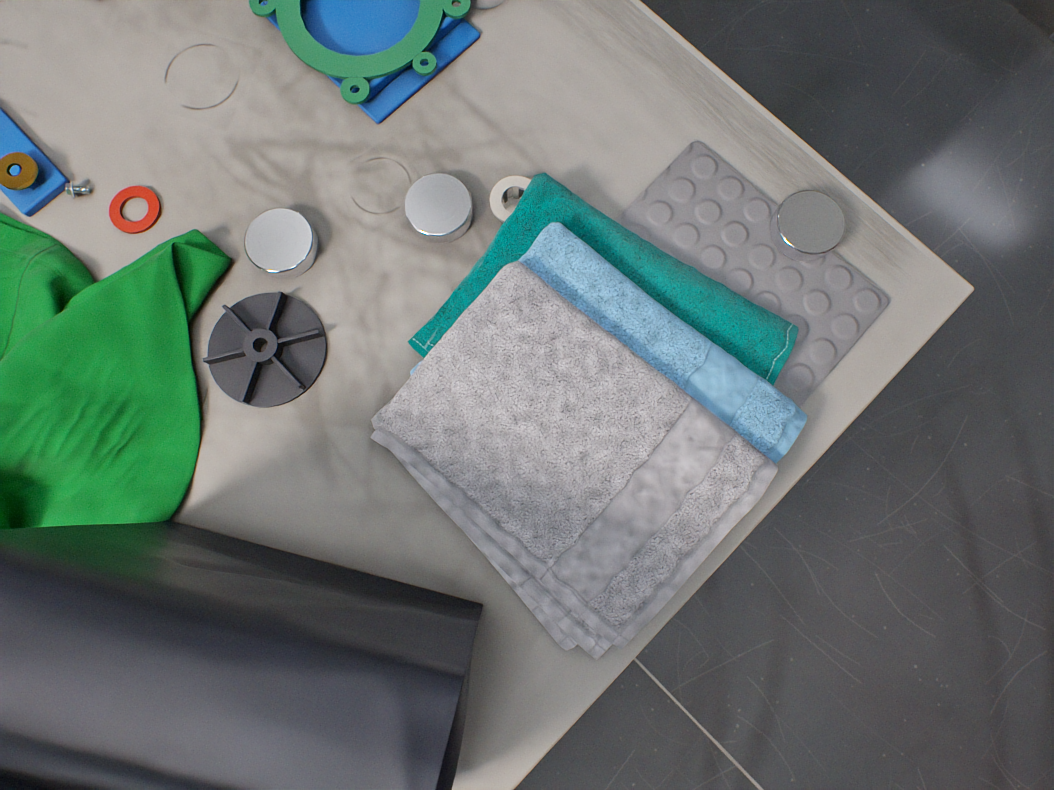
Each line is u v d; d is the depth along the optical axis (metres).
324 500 0.428
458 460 0.410
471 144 0.475
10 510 0.407
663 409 0.388
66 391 0.407
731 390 0.402
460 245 0.461
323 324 0.450
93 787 0.221
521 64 0.487
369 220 0.464
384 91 0.477
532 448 0.394
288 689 0.238
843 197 0.470
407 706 0.240
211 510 0.427
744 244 0.458
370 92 0.469
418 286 0.455
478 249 0.461
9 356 0.398
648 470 0.385
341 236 0.462
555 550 0.402
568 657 0.411
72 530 0.315
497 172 0.471
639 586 0.392
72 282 0.439
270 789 0.224
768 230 0.460
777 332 0.428
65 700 0.228
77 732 0.225
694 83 0.485
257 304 0.449
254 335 0.434
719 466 0.380
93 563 0.267
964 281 0.458
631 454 0.386
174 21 0.492
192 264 0.437
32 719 0.225
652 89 0.484
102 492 0.418
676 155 0.475
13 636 0.234
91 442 0.405
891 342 0.450
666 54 0.490
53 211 0.464
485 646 0.412
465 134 0.477
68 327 0.409
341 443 0.435
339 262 0.458
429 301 0.453
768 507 0.429
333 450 0.434
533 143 0.476
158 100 0.480
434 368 0.394
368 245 0.461
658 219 0.461
